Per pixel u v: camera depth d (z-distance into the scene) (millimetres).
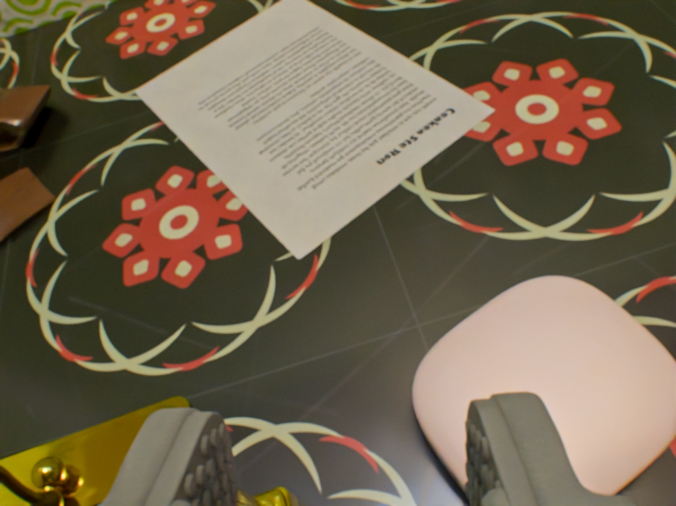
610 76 336
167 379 275
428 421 217
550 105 331
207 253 315
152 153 372
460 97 348
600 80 335
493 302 237
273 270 301
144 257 322
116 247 331
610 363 211
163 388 273
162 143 376
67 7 492
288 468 241
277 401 259
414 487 227
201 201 339
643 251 267
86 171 374
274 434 250
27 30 498
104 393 277
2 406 284
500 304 235
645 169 294
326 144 346
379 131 344
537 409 81
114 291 312
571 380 211
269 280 297
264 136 360
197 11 462
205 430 86
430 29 392
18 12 485
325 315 280
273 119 368
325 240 306
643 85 327
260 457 246
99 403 275
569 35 363
